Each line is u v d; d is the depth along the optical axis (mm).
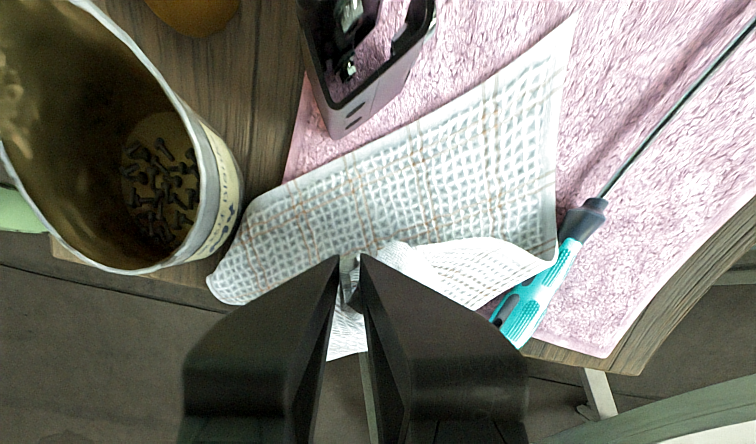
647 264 308
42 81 228
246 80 283
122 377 1241
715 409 352
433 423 74
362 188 295
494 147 281
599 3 266
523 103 274
